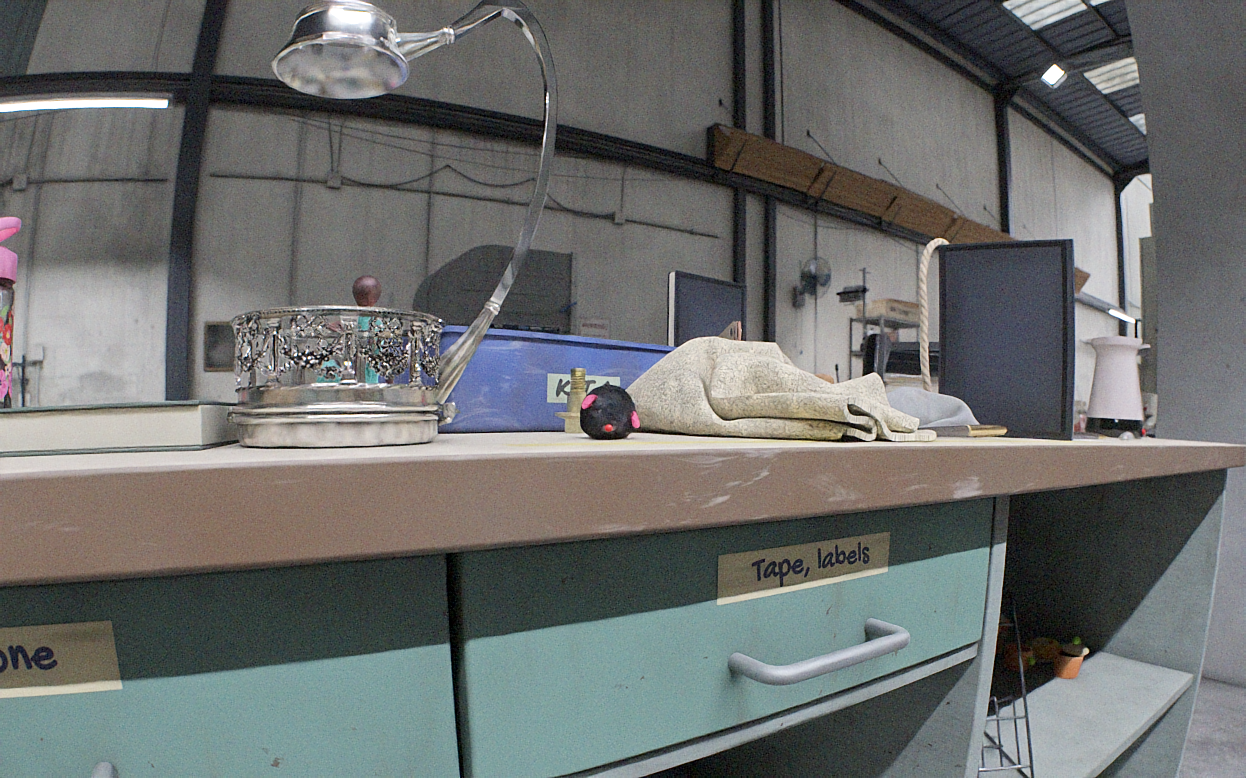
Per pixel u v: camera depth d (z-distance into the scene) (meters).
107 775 0.210
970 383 0.712
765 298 6.836
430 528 0.262
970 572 0.534
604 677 0.348
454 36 0.315
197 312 4.092
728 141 5.992
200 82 3.723
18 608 0.196
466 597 0.304
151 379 3.964
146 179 3.735
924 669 0.520
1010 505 1.451
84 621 0.213
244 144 4.098
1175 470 0.764
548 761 0.334
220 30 3.733
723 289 0.990
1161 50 2.081
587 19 5.441
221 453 0.250
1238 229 1.981
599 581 0.341
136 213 3.750
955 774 0.583
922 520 0.487
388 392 0.293
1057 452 0.546
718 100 6.313
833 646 0.445
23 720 0.197
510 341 0.502
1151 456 0.699
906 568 0.482
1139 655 1.205
